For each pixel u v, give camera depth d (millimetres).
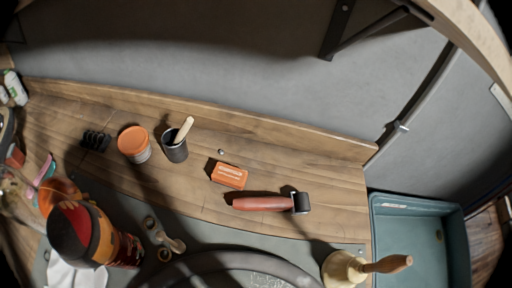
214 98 376
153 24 262
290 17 233
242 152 400
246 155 396
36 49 286
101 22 253
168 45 293
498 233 1080
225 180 331
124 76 358
